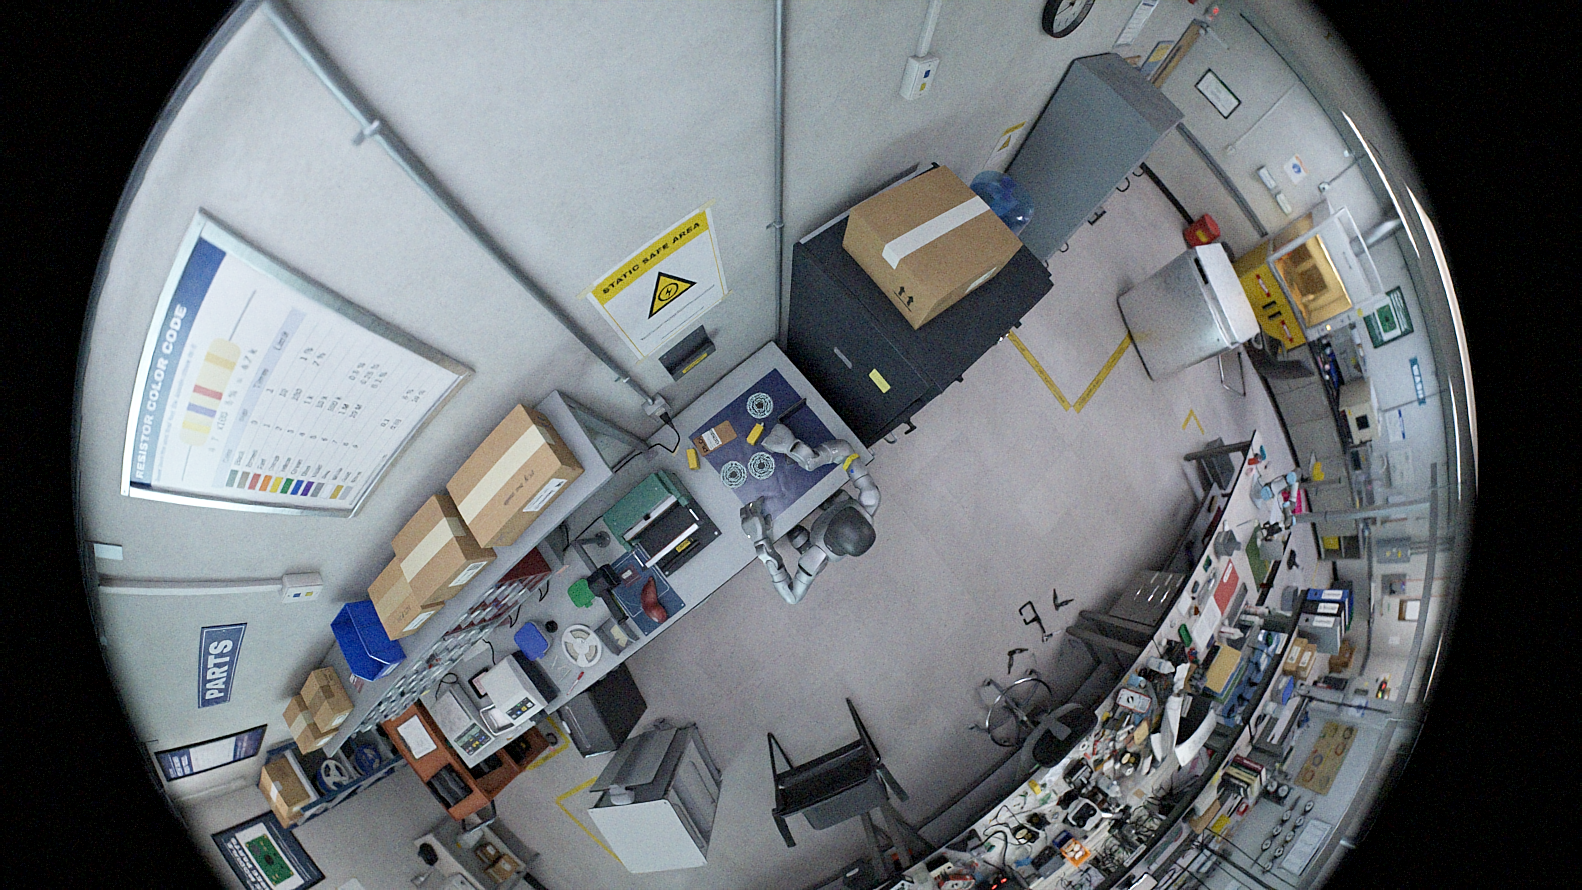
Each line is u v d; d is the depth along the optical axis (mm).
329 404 413
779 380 1643
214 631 285
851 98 695
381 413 526
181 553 184
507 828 2090
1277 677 910
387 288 390
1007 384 2572
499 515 746
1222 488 2316
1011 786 1988
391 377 498
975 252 883
